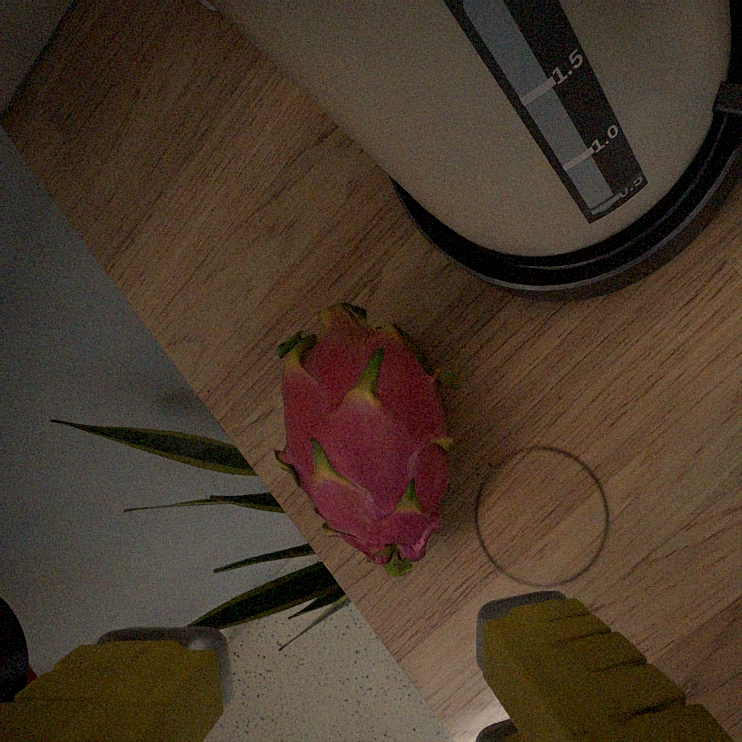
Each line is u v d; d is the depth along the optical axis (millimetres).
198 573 1119
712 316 286
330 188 336
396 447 262
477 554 326
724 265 283
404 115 181
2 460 633
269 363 354
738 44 260
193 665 98
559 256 272
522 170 208
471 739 333
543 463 313
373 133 198
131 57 367
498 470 320
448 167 207
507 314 313
